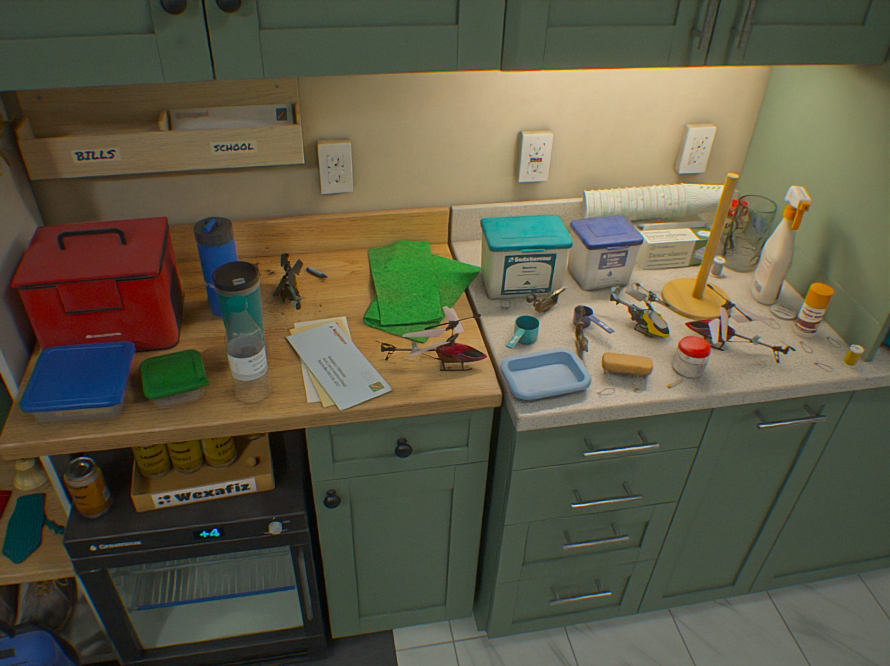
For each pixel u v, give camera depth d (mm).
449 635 1916
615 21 1174
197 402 1285
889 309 1353
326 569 1607
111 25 991
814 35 1244
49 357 1285
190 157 1428
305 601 1566
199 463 1503
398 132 1562
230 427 1257
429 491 1517
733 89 1646
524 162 1635
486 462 1482
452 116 1563
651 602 1844
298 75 1076
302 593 1617
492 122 1589
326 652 1813
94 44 995
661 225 1677
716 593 1884
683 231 1678
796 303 1586
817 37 1247
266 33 1030
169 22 996
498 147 1629
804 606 2008
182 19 997
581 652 1888
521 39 1156
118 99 1399
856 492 1722
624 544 1662
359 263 1656
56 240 1351
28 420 1235
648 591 1805
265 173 1563
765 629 1951
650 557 1705
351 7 1037
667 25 1191
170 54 1022
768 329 1507
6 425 1224
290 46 1048
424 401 1308
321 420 1287
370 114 1526
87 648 1779
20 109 1384
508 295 1557
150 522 1414
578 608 1807
